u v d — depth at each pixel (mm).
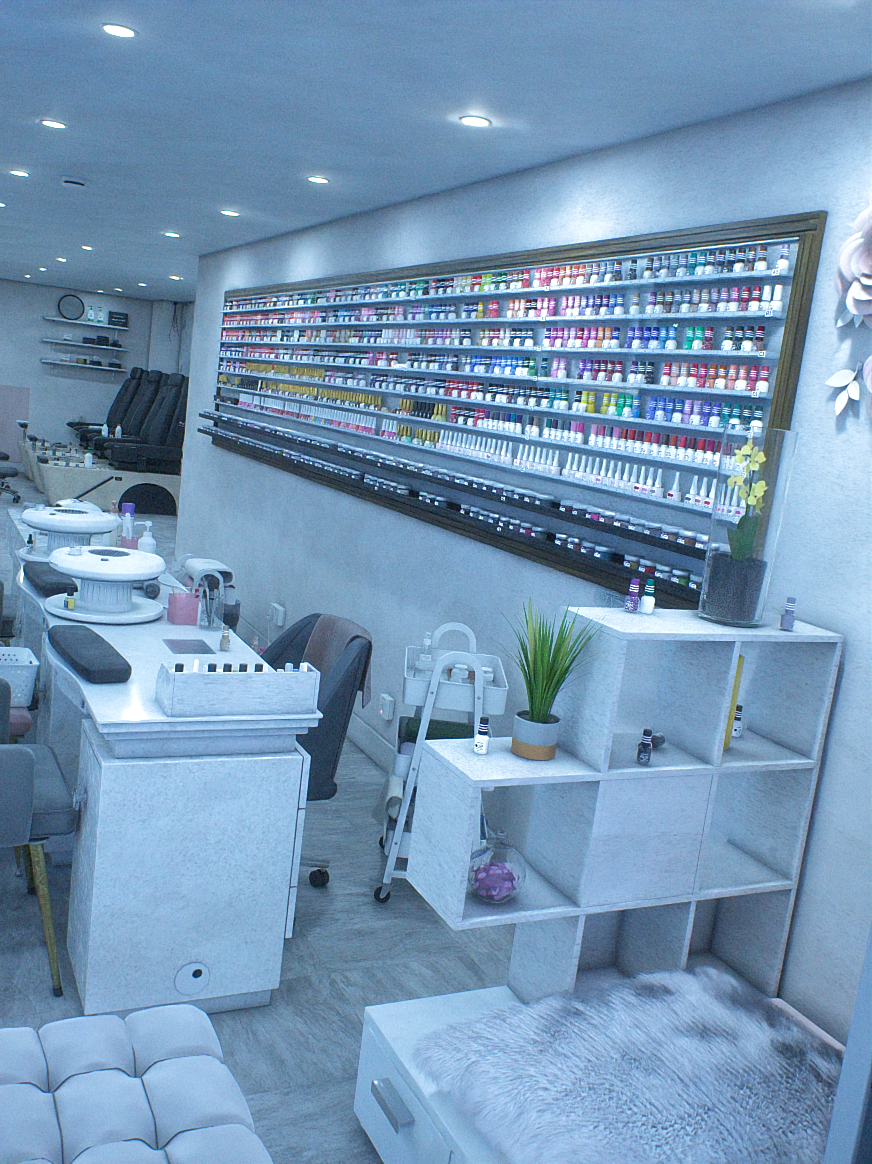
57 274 11076
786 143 2519
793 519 2459
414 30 2354
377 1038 2170
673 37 2205
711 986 2105
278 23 2417
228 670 2455
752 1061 1857
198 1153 1500
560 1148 1657
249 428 5978
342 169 3954
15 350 13080
